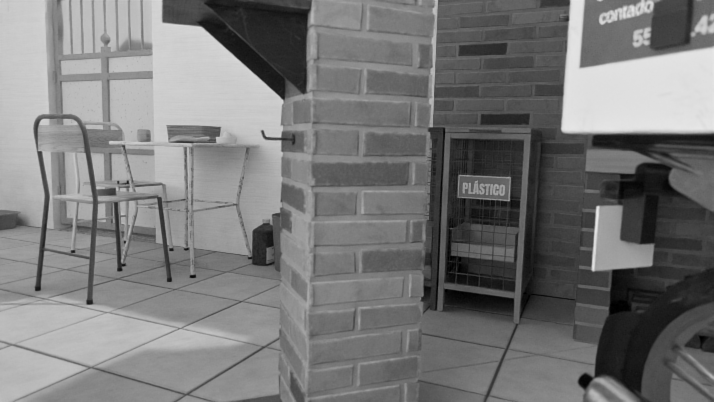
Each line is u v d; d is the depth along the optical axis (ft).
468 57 8.776
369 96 3.899
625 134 2.856
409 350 4.260
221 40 4.223
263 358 5.845
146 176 12.341
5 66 13.690
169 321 6.945
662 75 2.383
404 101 4.006
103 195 8.304
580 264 6.485
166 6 3.671
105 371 5.443
